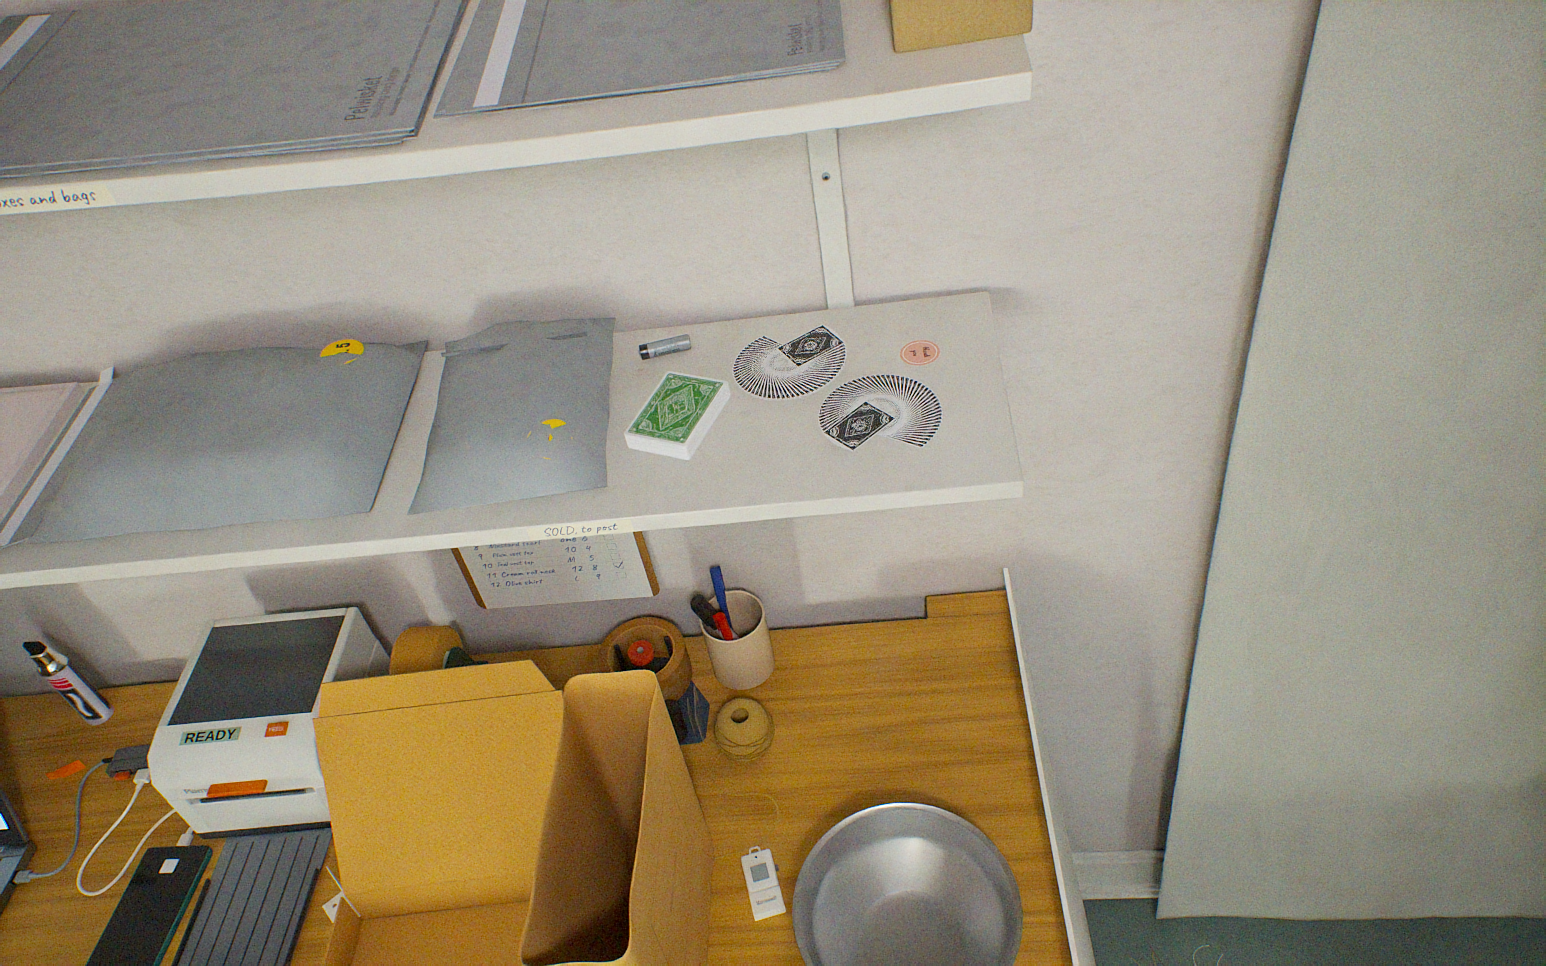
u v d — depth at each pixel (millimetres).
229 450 1051
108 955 1291
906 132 1051
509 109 794
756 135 759
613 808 1201
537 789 1206
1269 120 1044
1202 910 1856
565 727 1053
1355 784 1593
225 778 1287
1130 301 1172
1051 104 1033
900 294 1169
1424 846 1693
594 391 1078
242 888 1322
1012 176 1079
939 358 1091
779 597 1493
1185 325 1192
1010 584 1361
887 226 1116
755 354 1131
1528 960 1830
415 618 1532
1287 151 1064
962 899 1148
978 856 1136
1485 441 1178
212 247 1149
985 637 1413
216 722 1301
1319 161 977
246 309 1197
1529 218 1012
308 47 885
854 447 1012
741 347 1145
